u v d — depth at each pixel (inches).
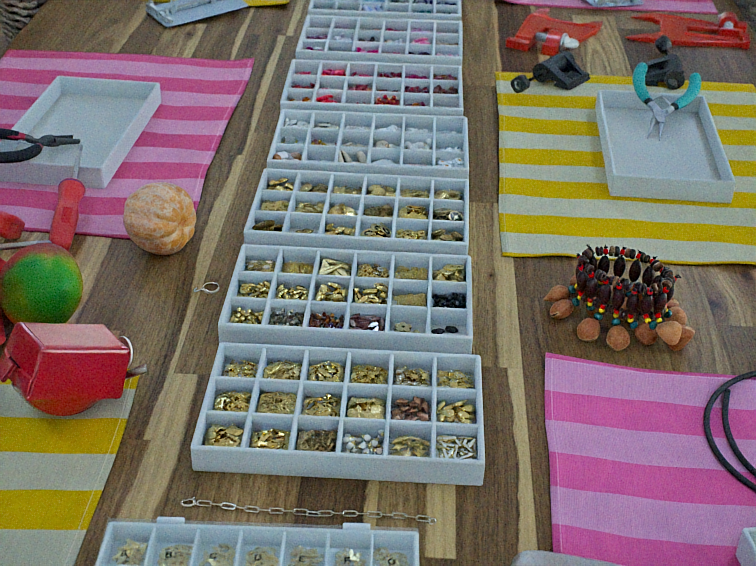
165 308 38.31
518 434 33.31
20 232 41.60
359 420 32.48
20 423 33.20
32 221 42.77
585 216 43.99
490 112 51.85
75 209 41.81
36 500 30.57
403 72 53.39
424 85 52.92
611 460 32.35
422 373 34.80
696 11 63.32
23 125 48.13
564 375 35.46
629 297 36.26
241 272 38.82
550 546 29.64
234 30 59.68
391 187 44.92
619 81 54.93
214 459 31.43
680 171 46.96
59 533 29.57
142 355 36.11
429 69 54.14
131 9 61.96
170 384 34.92
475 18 61.89
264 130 49.82
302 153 47.10
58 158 46.79
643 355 36.66
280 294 38.42
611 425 33.66
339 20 59.27
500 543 29.70
